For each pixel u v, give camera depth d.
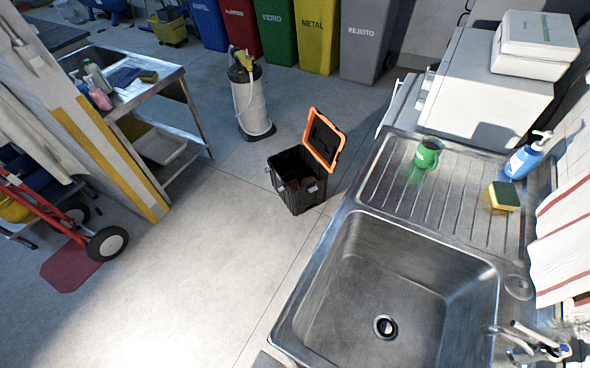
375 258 1.040
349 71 2.915
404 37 2.918
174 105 2.929
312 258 0.784
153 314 1.572
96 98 1.384
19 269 1.807
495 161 0.977
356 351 0.890
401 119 1.234
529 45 0.841
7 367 1.447
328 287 1.025
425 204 0.886
